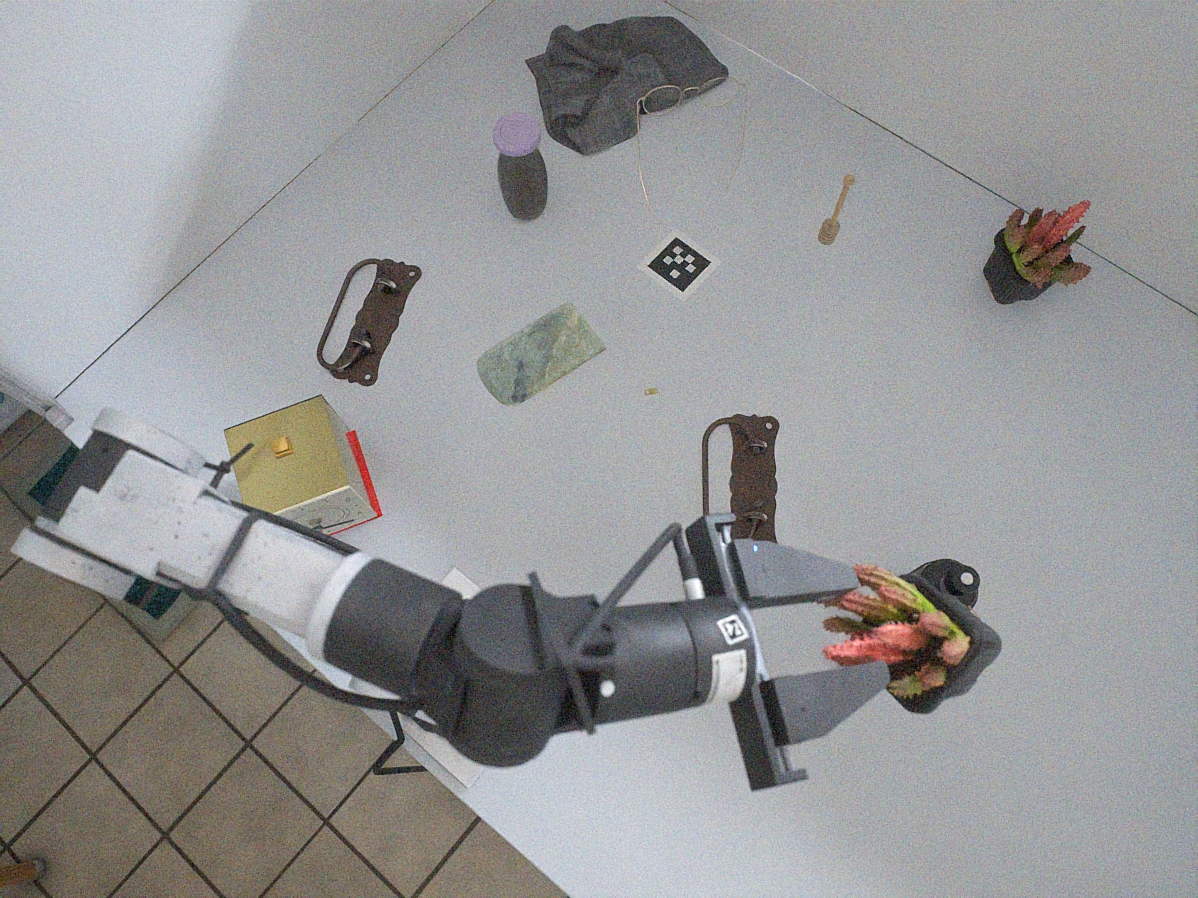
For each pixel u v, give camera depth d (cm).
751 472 86.3
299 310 93.7
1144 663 79.4
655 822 75.1
